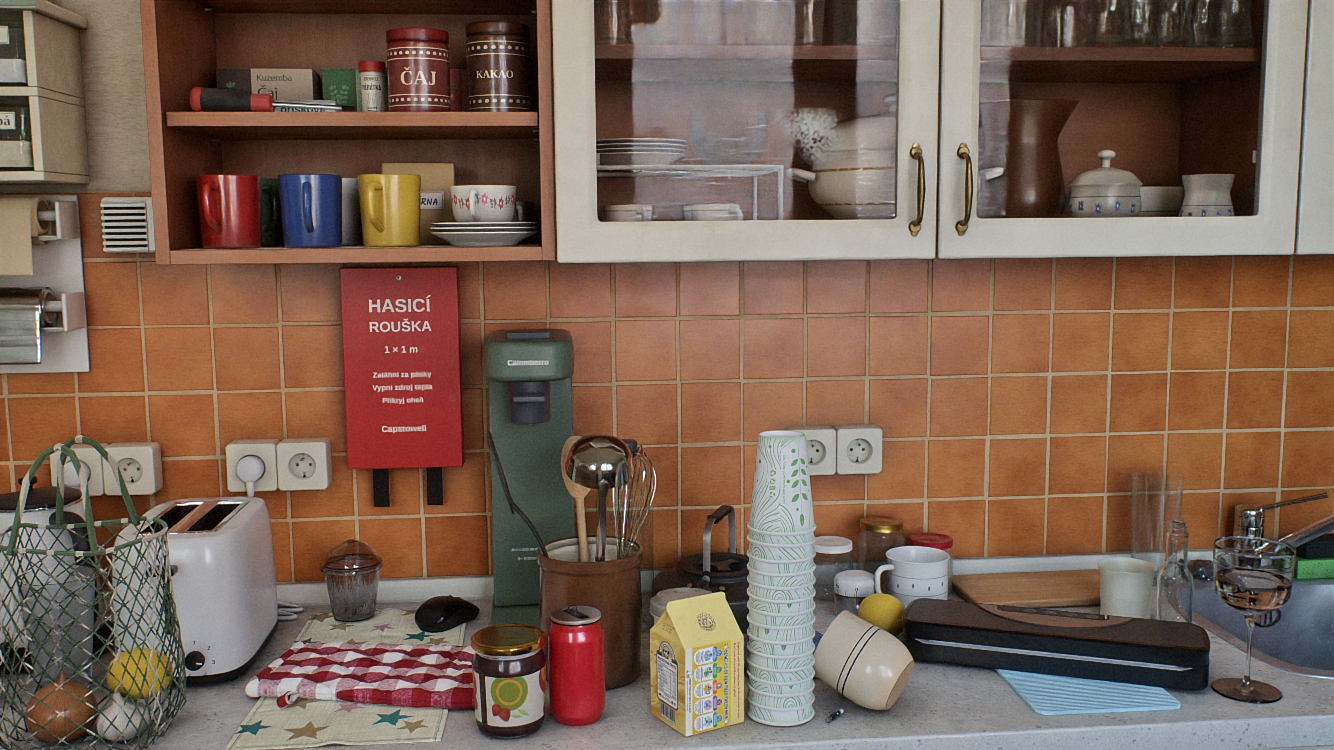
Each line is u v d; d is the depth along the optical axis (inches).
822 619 70.05
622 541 62.18
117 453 70.50
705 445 75.41
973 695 58.72
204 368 71.82
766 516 54.34
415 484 73.91
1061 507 78.19
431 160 71.22
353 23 69.84
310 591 73.65
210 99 60.40
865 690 55.68
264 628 65.44
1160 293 77.03
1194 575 77.13
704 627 54.90
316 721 56.17
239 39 69.34
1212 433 78.58
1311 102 64.10
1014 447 77.37
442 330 71.11
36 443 71.42
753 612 55.51
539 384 65.55
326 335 72.27
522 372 64.55
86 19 68.87
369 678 59.26
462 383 73.16
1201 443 78.59
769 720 55.38
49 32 64.83
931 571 69.47
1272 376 78.48
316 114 60.52
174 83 61.45
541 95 60.94
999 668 61.52
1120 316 76.97
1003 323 76.29
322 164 70.64
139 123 69.98
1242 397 78.46
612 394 74.44
